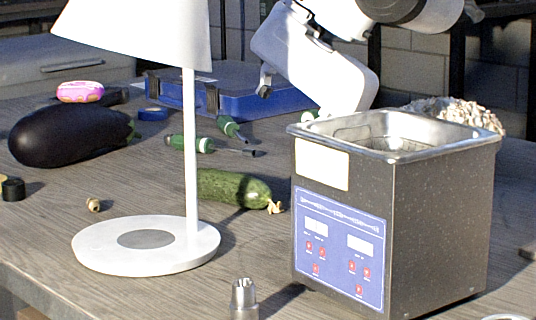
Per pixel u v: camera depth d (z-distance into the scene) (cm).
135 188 135.3
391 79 421.2
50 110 143.2
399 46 413.5
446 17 107.4
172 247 106.0
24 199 130.3
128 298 95.3
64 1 439.0
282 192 132.3
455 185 86.0
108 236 109.6
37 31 504.4
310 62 117.6
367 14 102.8
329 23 113.0
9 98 217.8
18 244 111.6
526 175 138.5
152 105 196.3
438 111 141.0
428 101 143.4
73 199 130.1
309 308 92.4
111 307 93.0
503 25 367.6
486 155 88.0
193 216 110.4
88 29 93.5
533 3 338.2
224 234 114.9
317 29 410.1
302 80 117.9
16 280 103.8
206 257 104.4
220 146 152.4
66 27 95.4
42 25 515.9
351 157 85.3
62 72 226.6
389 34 416.7
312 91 117.0
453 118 138.0
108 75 237.4
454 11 107.9
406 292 85.1
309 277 94.5
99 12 93.8
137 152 156.4
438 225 85.8
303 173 92.3
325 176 89.2
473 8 307.4
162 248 105.6
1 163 150.5
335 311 91.5
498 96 376.8
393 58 417.7
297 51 118.9
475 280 91.3
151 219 116.1
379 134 99.5
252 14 487.0
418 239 84.4
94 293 96.6
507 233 112.8
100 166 147.8
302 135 90.3
